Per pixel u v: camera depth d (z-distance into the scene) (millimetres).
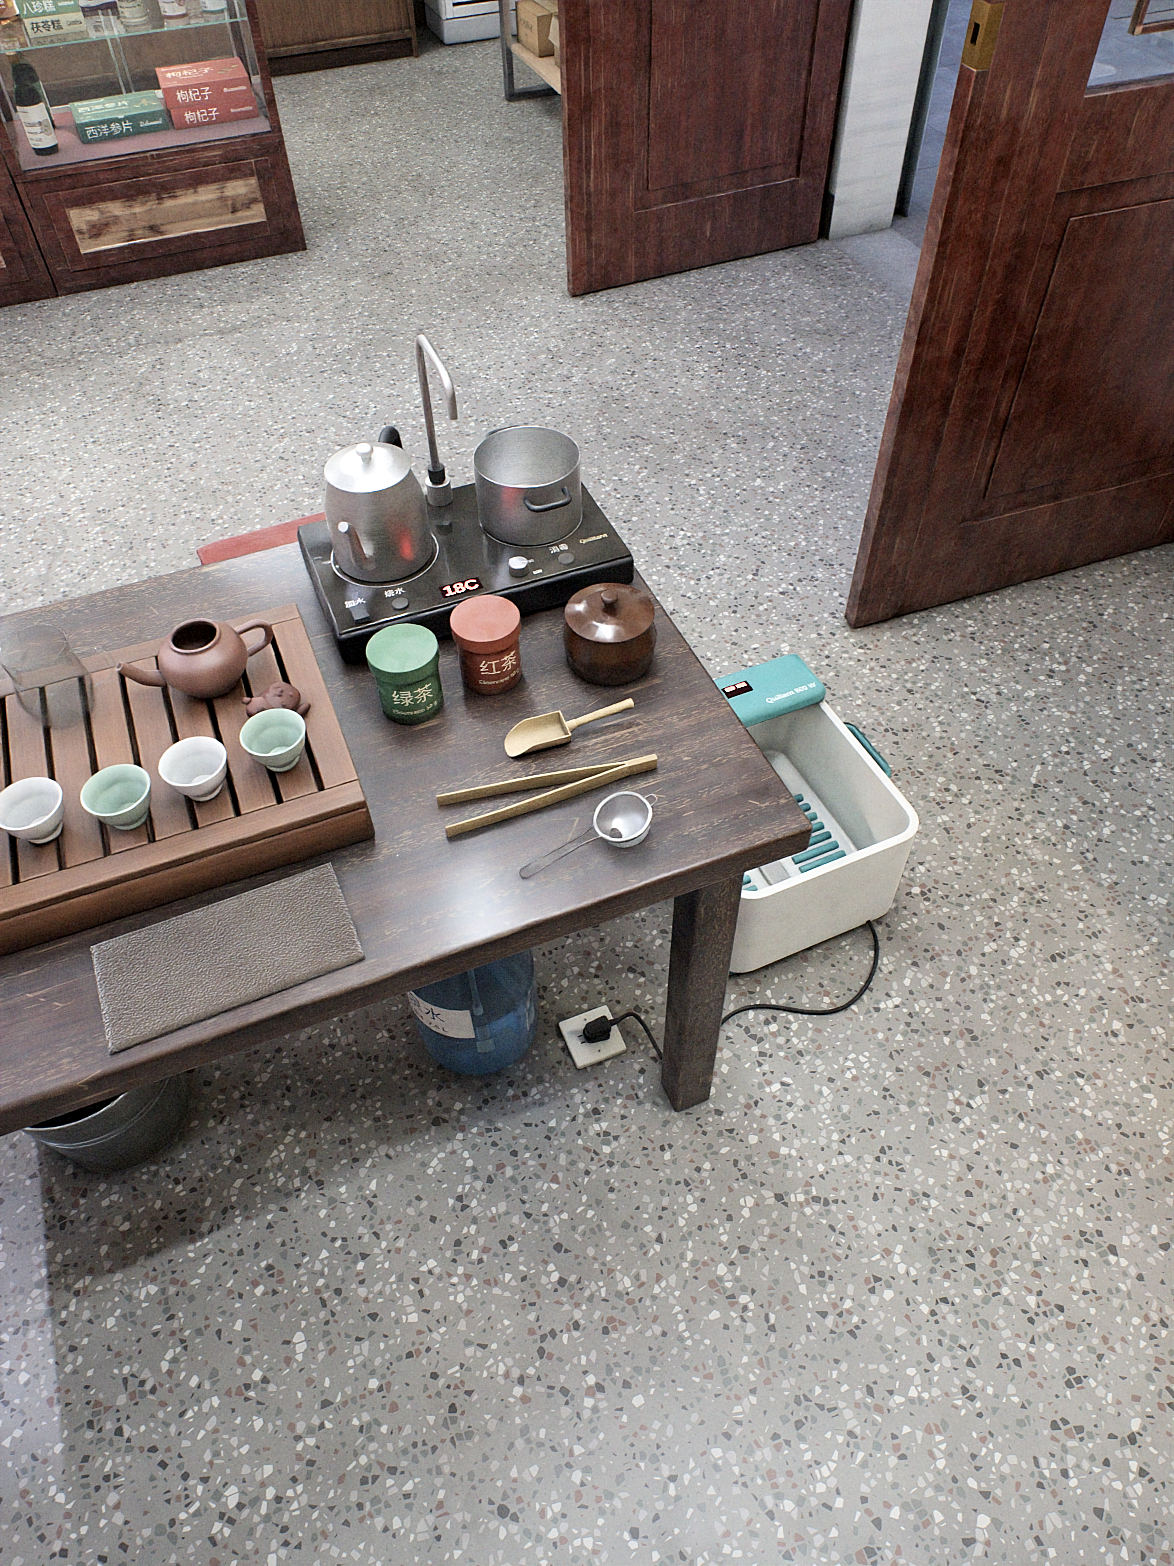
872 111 3378
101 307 3422
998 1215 1585
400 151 4198
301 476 2812
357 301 3419
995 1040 1764
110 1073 979
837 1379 1451
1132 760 2144
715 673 2320
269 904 1088
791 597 2474
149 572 2570
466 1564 1328
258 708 1130
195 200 3423
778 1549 1332
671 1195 1612
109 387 3111
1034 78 1613
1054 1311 1501
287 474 2819
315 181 4027
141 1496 1379
